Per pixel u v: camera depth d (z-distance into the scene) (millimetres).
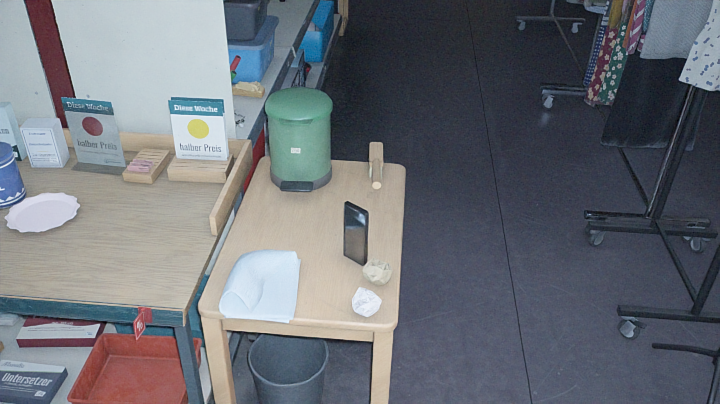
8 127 1813
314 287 1439
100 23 1771
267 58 2578
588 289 2581
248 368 2205
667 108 2756
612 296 2550
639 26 2509
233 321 1403
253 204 1703
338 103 3937
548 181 3249
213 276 1462
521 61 4570
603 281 2623
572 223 2953
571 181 3254
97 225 1627
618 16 2779
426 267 2670
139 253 1539
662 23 2362
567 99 4062
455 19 5294
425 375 2197
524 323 2414
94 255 1529
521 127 3731
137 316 1357
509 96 4078
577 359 2273
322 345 1966
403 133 3636
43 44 1821
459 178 3253
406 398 2116
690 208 3078
